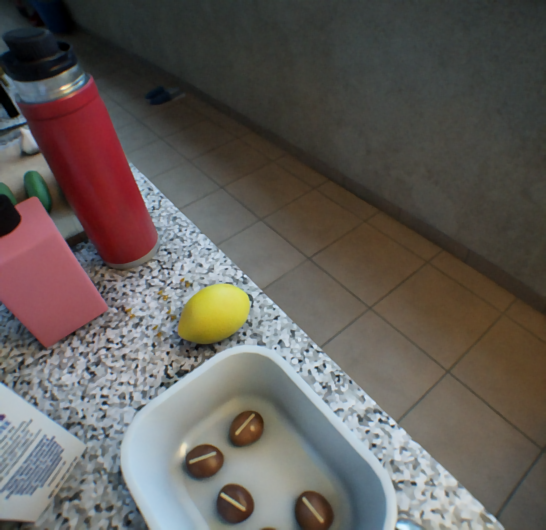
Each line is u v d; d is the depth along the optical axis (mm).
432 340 1337
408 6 1178
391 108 1455
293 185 1972
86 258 501
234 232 1768
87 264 494
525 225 1258
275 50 1803
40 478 294
